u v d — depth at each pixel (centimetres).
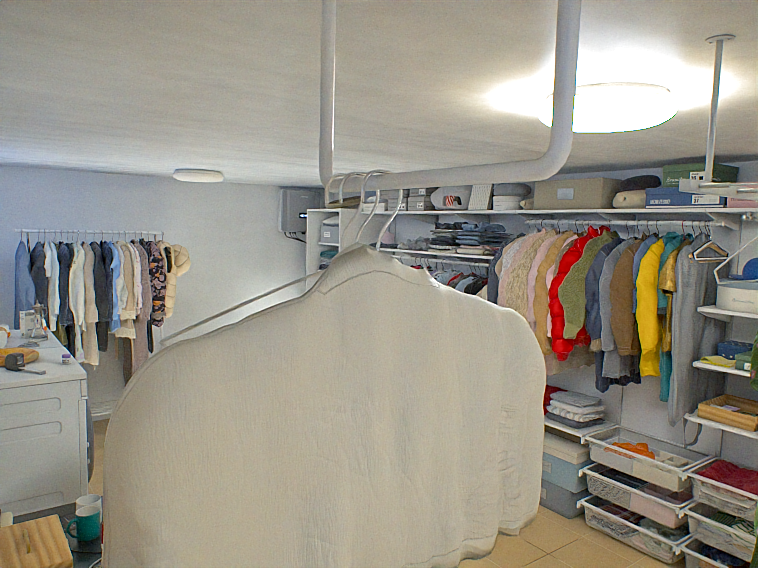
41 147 337.6
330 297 53.8
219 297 586.0
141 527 43.7
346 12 111.2
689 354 295.7
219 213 577.4
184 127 251.9
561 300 331.9
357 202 546.3
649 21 111.5
